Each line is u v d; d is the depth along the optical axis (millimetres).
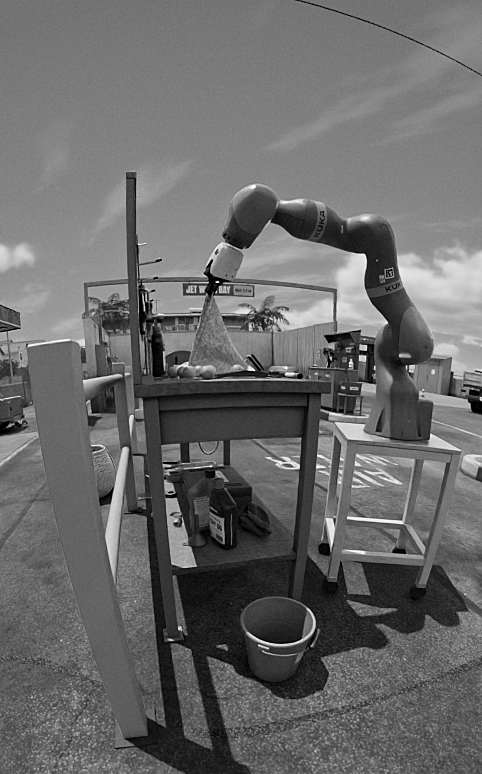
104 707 946
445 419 7157
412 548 1753
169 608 1148
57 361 434
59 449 492
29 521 2174
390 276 884
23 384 11482
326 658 1111
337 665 1079
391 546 1780
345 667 1069
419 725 834
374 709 907
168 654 1152
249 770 771
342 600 1389
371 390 15979
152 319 1524
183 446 2239
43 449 486
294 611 1095
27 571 1623
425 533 1908
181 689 1018
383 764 746
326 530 1661
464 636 1133
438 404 11362
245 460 3335
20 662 1085
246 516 1318
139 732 843
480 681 932
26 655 1121
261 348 11797
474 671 975
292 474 2922
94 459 2314
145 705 961
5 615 1314
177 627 1194
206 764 790
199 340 1037
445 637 1142
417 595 1352
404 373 1131
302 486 1049
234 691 1008
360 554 1319
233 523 1151
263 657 970
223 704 966
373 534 1911
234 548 1197
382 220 750
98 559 590
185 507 1531
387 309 966
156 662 1119
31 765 750
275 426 964
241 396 890
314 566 1630
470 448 4257
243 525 1316
